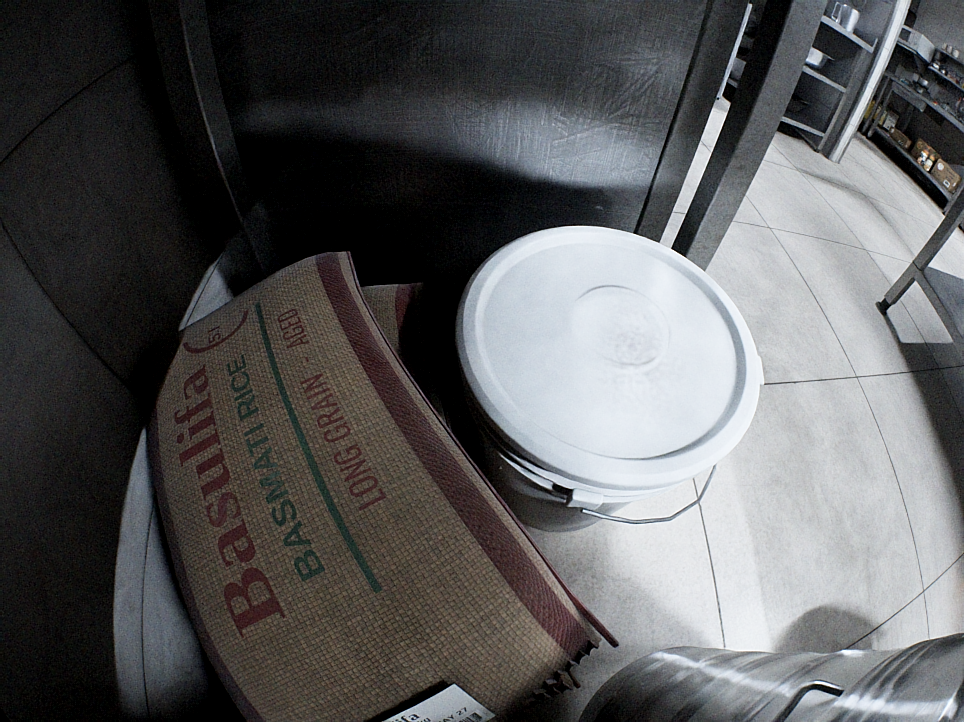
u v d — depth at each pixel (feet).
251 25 0.743
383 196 1.391
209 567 0.506
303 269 0.984
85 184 0.531
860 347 2.910
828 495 2.035
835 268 3.616
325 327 0.892
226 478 0.618
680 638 1.527
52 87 0.265
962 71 5.387
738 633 1.531
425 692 0.483
